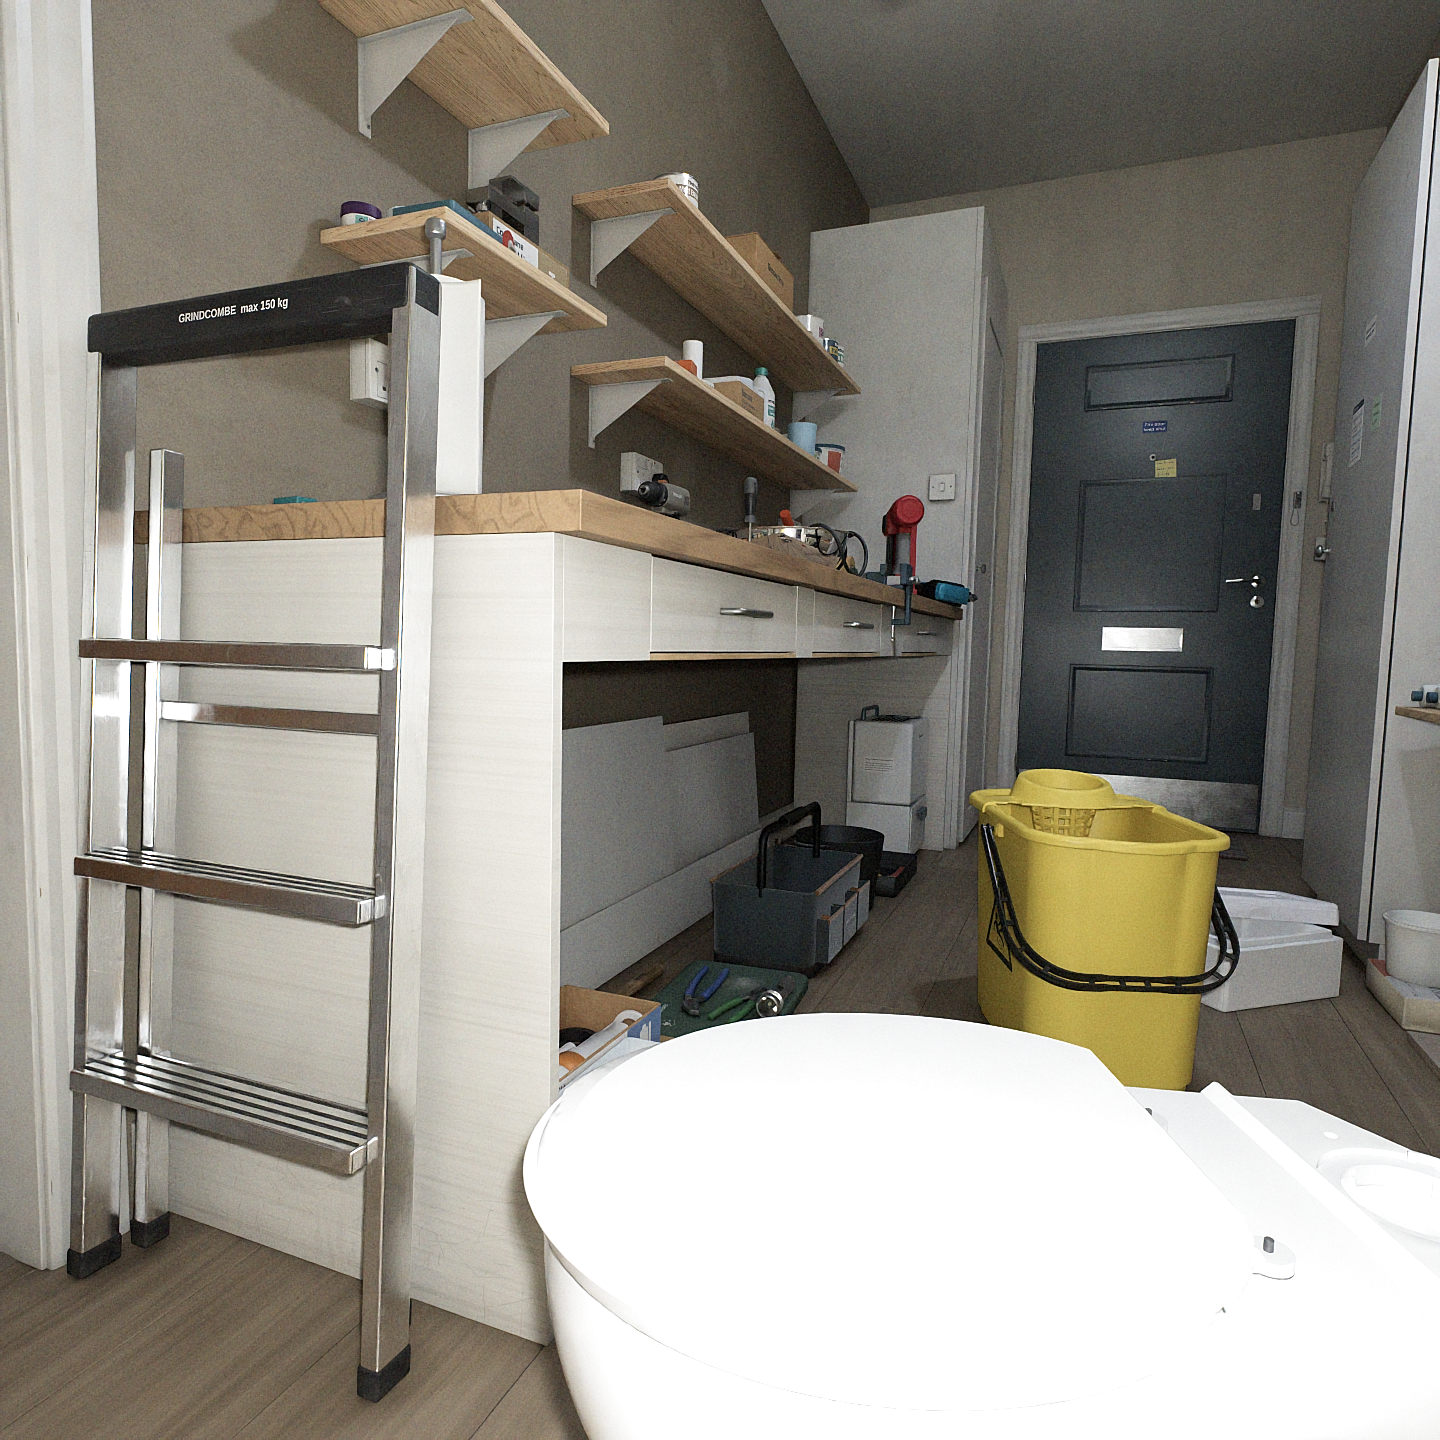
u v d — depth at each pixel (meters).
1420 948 1.857
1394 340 2.071
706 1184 0.506
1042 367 3.925
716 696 2.789
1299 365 3.568
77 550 1.021
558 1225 0.482
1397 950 1.895
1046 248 3.887
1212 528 3.726
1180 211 3.693
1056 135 3.530
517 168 1.744
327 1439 0.832
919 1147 0.540
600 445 2.080
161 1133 1.073
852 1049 0.671
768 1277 0.431
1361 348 2.348
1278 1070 1.616
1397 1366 0.438
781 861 2.450
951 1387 0.392
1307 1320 0.462
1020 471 3.973
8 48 0.938
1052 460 3.935
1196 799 3.813
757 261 2.311
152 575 1.040
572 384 1.960
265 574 1.021
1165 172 3.703
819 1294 0.419
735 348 2.784
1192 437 3.731
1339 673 2.383
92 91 1.007
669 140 2.313
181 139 1.124
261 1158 1.086
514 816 0.918
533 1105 0.933
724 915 2.055
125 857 0.994
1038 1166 0.519
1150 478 3.794
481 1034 0.952
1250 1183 0.580
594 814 1.992
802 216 3.296
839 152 3.674
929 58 3.086
